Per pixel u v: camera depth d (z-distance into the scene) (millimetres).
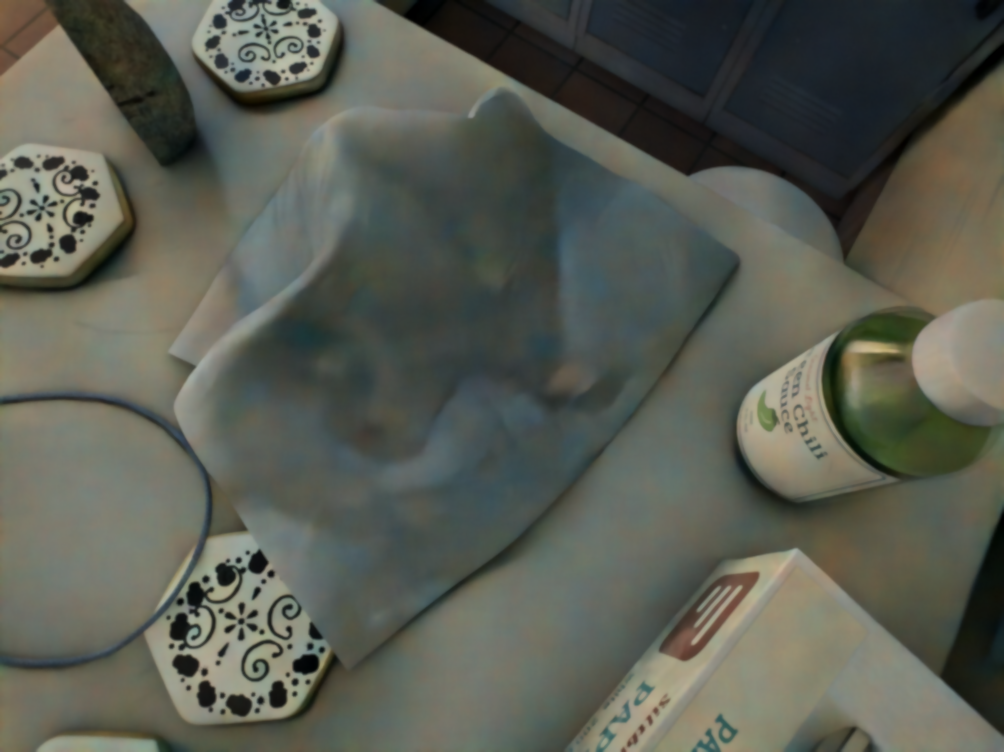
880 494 333
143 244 350
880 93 1027
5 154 361
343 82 389
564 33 1307
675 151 1273
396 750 286
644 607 310
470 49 1317
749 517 326
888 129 1069
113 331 335
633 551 317
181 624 285
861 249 999
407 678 295
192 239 353
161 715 284
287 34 384
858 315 363
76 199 342
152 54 307
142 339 334
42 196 343
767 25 1041
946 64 936
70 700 284
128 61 297
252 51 377
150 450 318
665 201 378
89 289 341
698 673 233
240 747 282
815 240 792
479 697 294
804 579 244
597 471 328
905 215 896
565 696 296
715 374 347
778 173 1273
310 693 283
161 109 325
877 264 881
